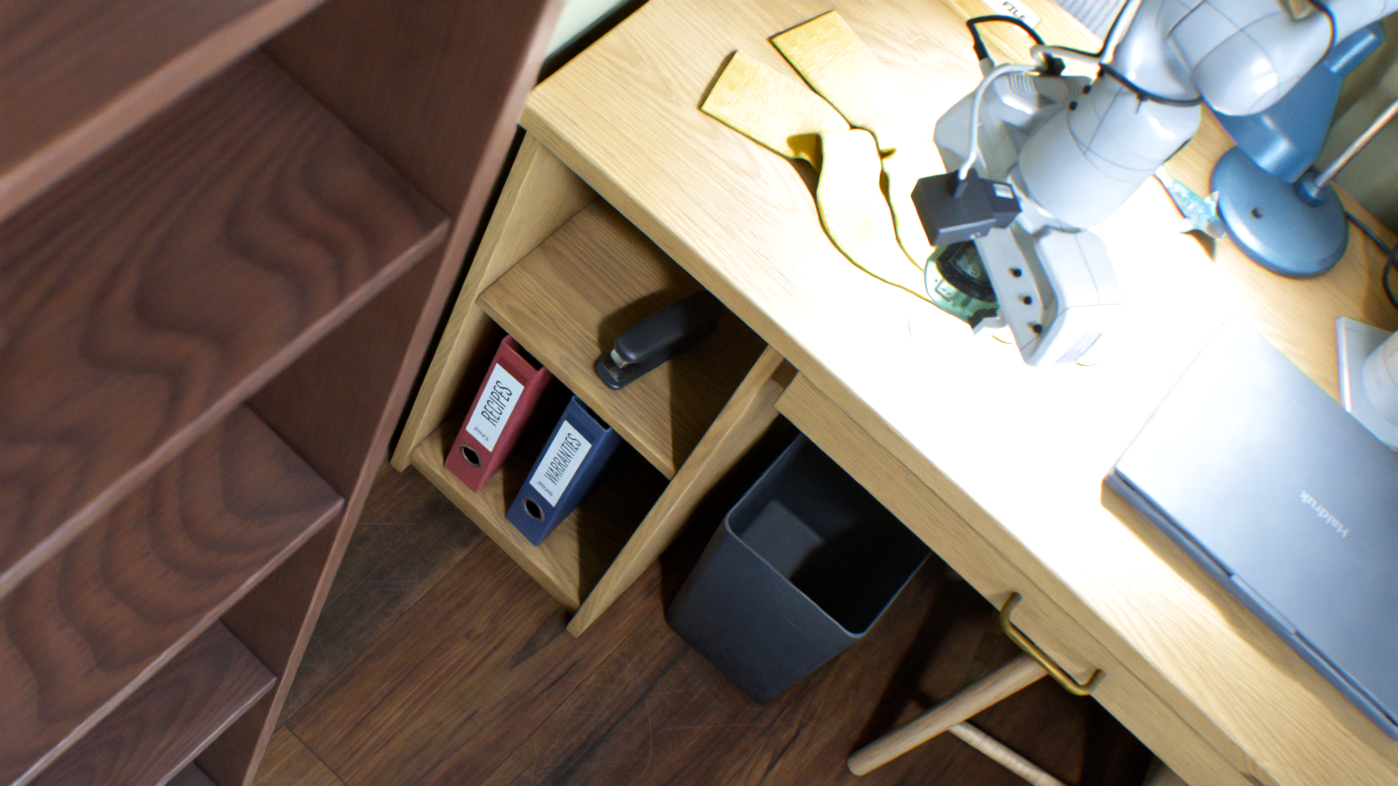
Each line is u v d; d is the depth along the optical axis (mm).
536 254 1956
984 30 1763
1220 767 1525
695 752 2183
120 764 1313
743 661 2175
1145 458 1543
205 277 806
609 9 1704
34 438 756
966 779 2237
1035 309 1246
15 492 743
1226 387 1597
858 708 2252
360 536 2224
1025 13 1716
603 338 1925
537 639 2209
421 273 893
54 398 766
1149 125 1128
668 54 1675
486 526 2213
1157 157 1149
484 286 1914
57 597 1038
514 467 2239
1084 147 1167
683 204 1600
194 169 830
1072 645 1568
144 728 1328
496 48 749
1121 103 1133
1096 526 1536
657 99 1648
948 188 1220
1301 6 1093
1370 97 1713
